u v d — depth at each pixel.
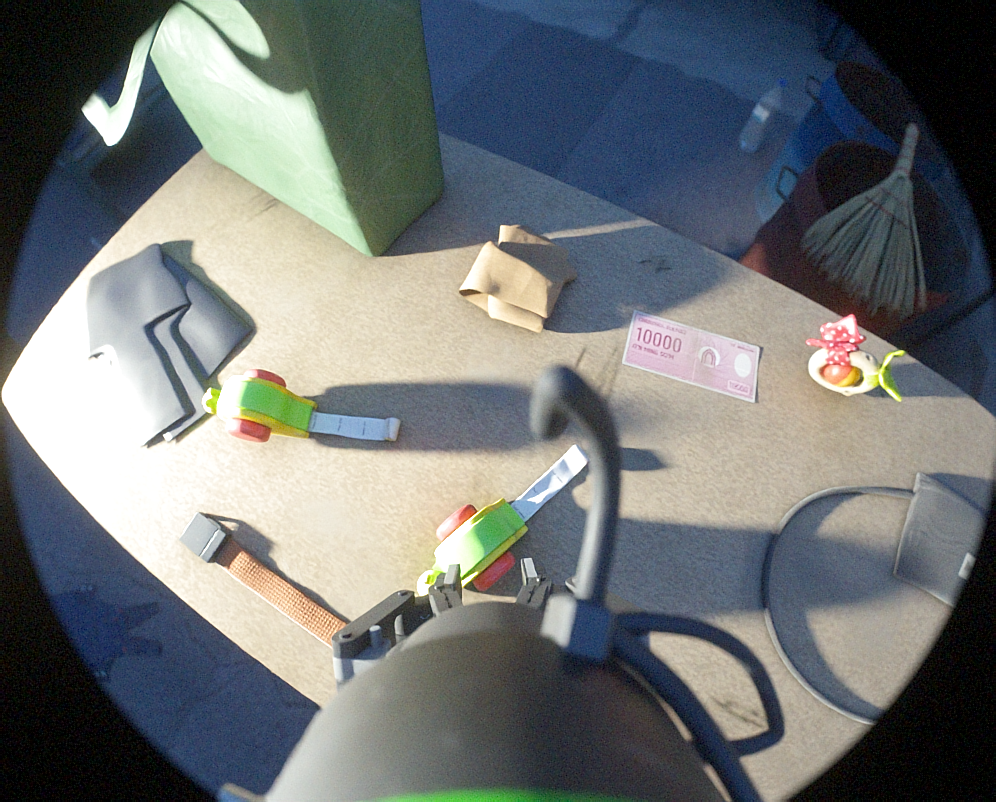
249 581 0.372
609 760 0.058
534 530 0.400
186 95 0.424
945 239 0.943
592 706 0.072
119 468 0.408
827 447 0.434
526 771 0.053
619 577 0.387
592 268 0.505
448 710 0.068
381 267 0.499
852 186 1.100
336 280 0.491
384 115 0.380
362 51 0.319
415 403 0.441
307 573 0.381
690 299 0.493
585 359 0.463
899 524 0.405
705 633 0.103
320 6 0.266
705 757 0.091
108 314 0.463
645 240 0.522
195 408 0.430
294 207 0.517
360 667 0.165
